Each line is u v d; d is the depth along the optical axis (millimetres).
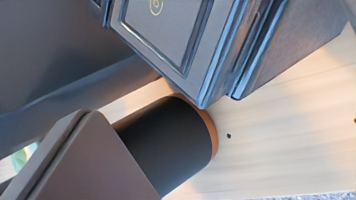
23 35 274
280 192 403
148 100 483
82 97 325
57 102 295
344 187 351
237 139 415
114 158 78
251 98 385
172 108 417
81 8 304
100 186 71
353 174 340
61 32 288
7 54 264
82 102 339
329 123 339
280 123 373
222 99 409
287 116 365
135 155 373
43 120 314
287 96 358
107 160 76
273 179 403
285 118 368
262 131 390
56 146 69
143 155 376
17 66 264
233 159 429
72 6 301
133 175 82
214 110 421
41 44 278
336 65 316
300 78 343
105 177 73
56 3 296
